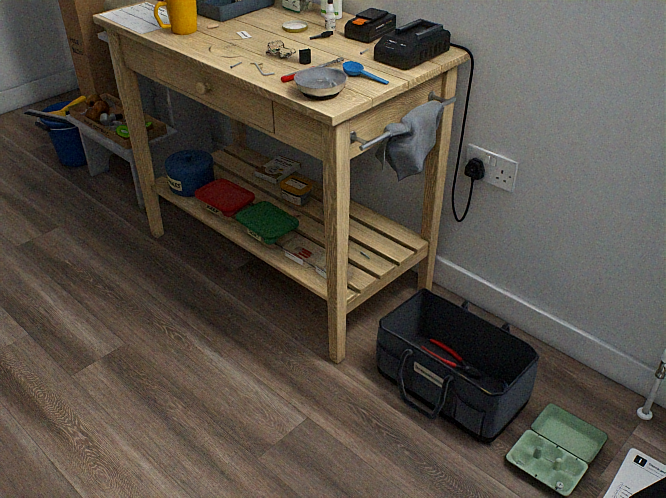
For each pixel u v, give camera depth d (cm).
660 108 140.0
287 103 144.0
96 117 238.3
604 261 165.8
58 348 188.9
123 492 153.1
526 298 188.7
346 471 157.0
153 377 180.2
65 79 319.4
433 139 157.7
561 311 182.1
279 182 219.5
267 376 180.2
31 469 158.0
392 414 170.0
